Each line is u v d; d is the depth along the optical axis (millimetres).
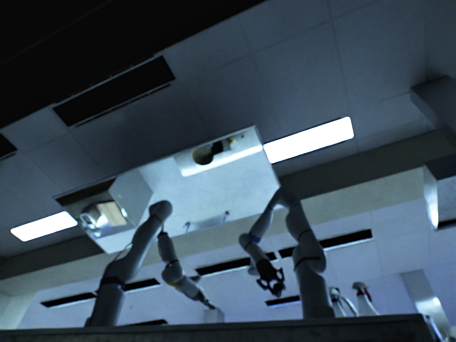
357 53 2134
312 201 2595
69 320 5178
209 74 2270
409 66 2180
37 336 802
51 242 3714
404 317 686
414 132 2534
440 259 3685
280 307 4596
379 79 2250
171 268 1387
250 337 713
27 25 276
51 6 265
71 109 2505
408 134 2549
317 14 1981
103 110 2503
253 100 2396
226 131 2590
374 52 2126
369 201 2575
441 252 3593
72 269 3433
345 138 2604
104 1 261
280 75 2257
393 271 3884
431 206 1818
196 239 2987
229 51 2156
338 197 2555
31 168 2935
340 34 2056
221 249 3680
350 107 2405
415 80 2245
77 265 3374
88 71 347
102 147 2741
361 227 3337
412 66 2179
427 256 3652
